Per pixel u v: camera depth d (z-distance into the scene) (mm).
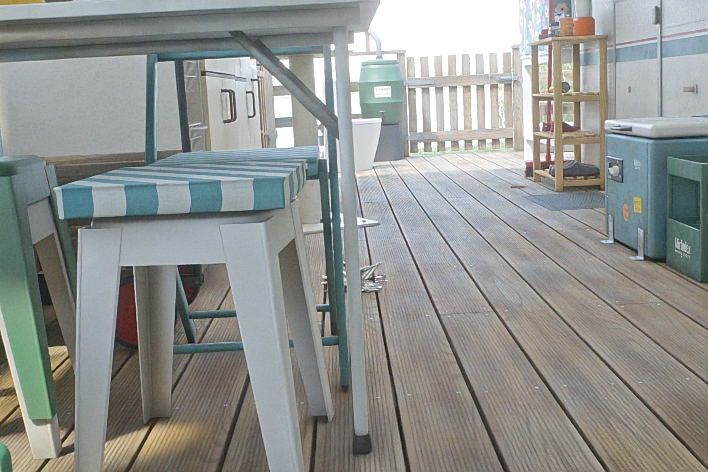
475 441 1461
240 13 1299
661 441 1418
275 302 1257
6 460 1083
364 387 1423
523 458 1383
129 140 2518
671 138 2735
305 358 1587
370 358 1943
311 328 1520
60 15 1230
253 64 4455
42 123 2504
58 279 1748
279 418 1270
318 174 1719
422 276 2770
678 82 3682
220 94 3168
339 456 1427
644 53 4060
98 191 1234
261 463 1417
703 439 1417
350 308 1401
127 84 2493
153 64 1914
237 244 1257
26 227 1479
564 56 5428
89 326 1289
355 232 1381
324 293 2667
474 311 2300
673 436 1435
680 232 2609
